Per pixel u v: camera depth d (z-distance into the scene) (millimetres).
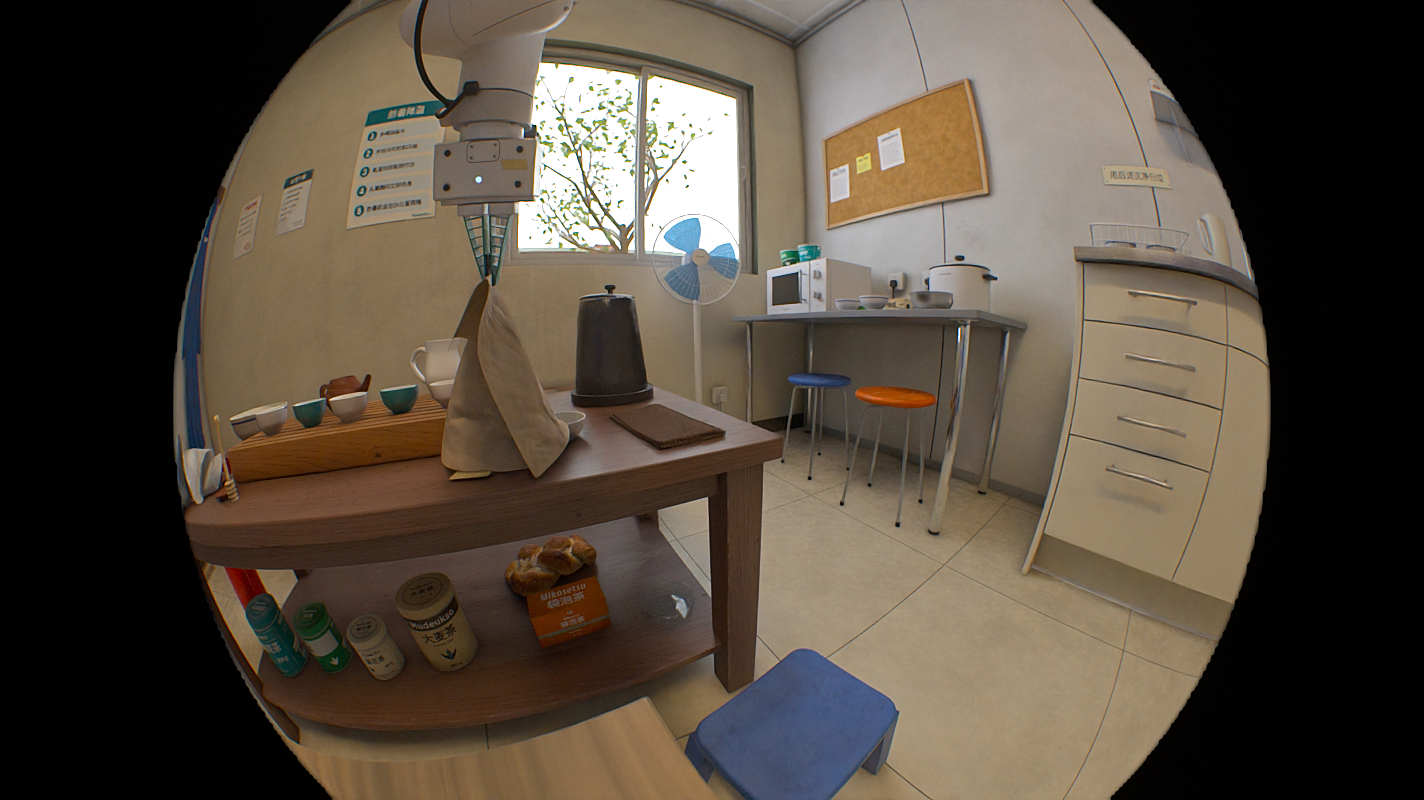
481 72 167
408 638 428
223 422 553
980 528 1017
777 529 1135
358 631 318
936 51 1005
